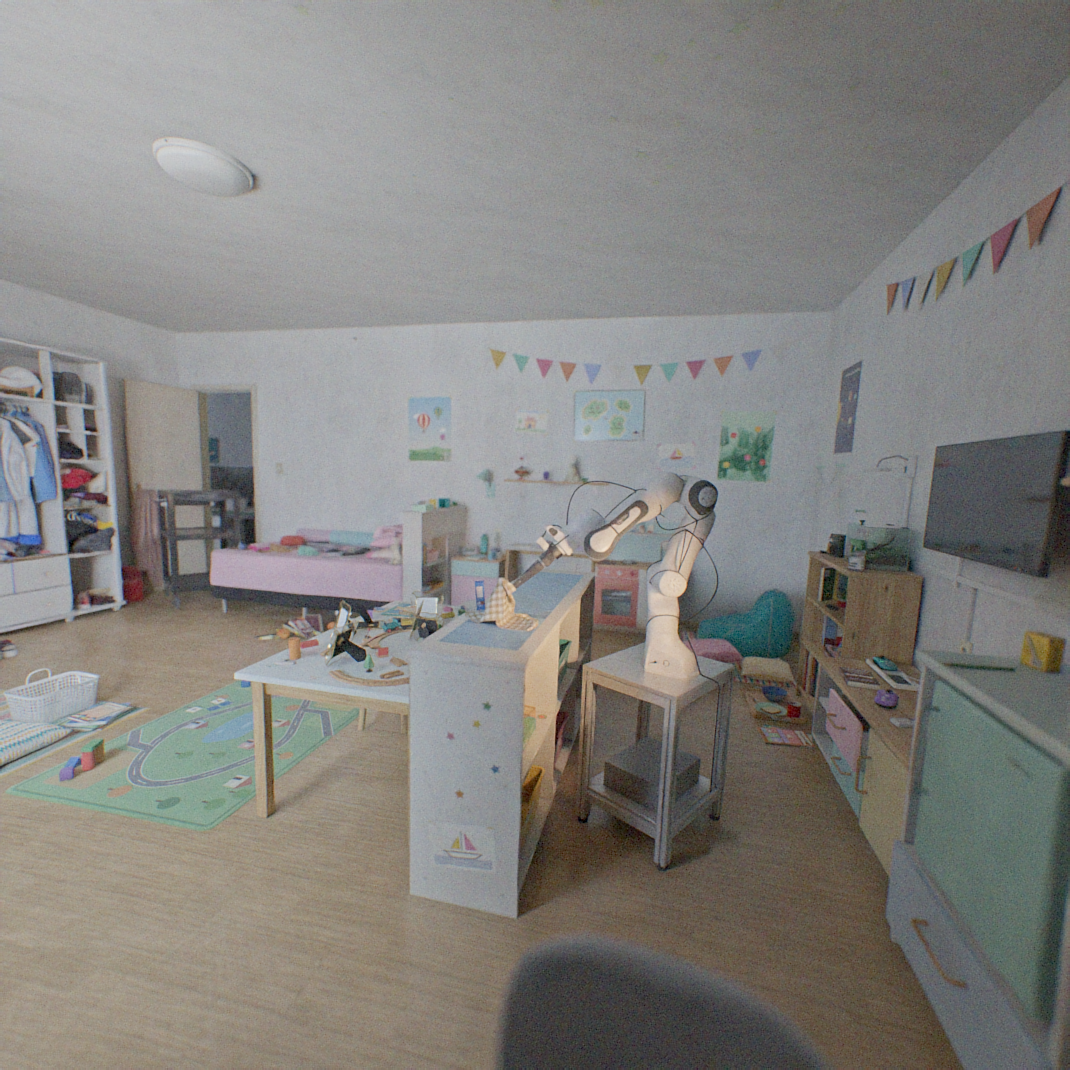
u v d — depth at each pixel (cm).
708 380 449.8
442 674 155.8
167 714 281.8
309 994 136.0
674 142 218.0
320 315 481.6
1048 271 182.5
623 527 176.9
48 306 455.0
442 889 164.7
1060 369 172.8
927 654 143.6
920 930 139.3
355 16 164.9
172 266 375.5
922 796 144.4
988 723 118.5
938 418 245.6
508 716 152.5
